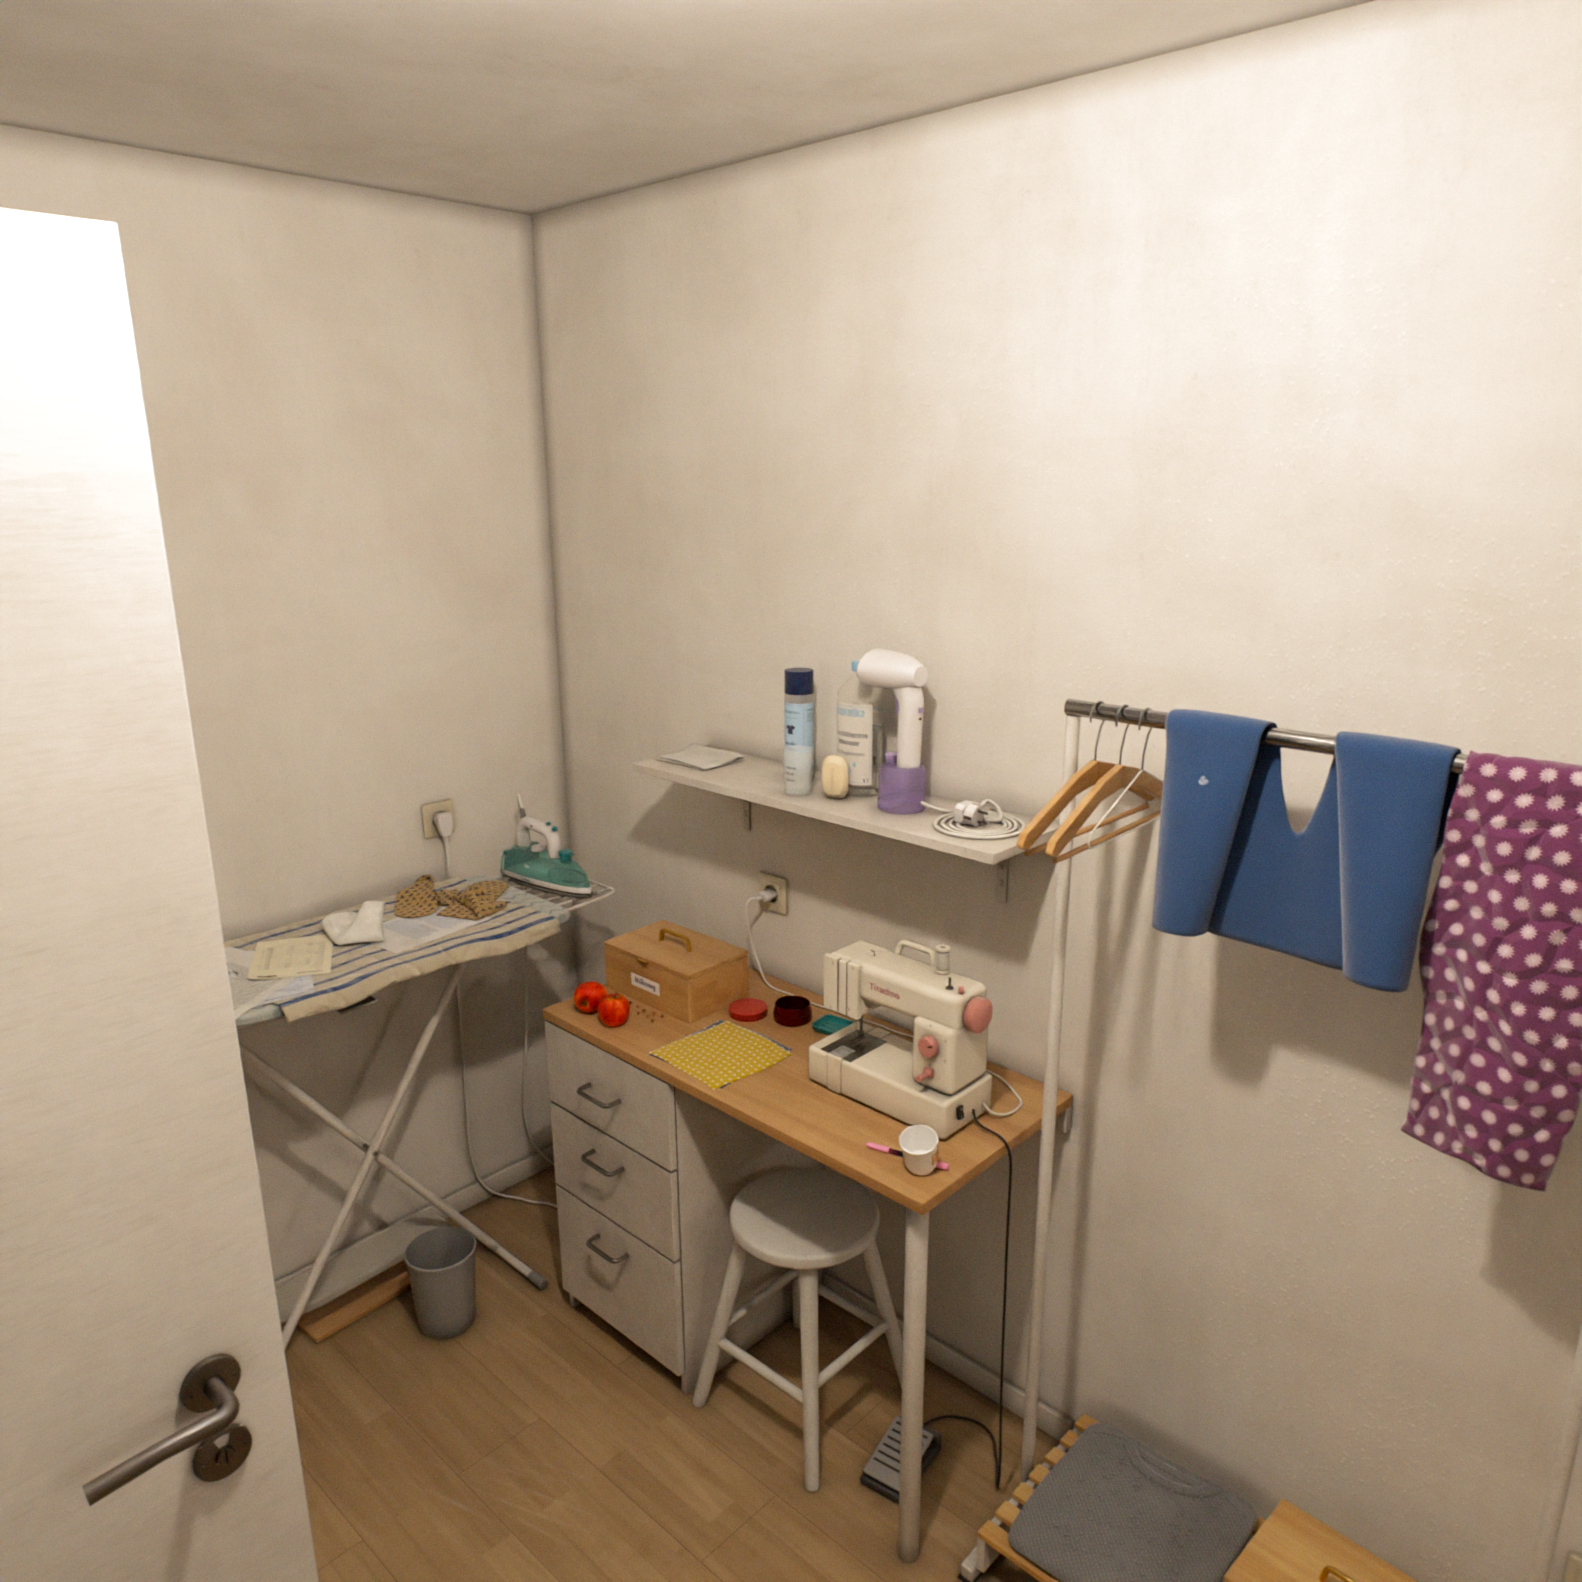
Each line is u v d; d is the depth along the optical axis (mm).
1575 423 1411
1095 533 1870
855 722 2156
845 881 2409
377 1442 2313
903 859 2289
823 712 2355
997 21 1523
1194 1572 1869
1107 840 1637
